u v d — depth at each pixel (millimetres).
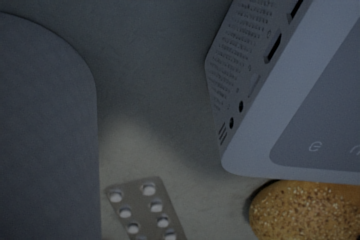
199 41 341
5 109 278
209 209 459
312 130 295
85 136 309
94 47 336
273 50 278
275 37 274
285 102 280
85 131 311
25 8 313
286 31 263
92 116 328
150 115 379
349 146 307
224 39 324
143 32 332
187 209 455
